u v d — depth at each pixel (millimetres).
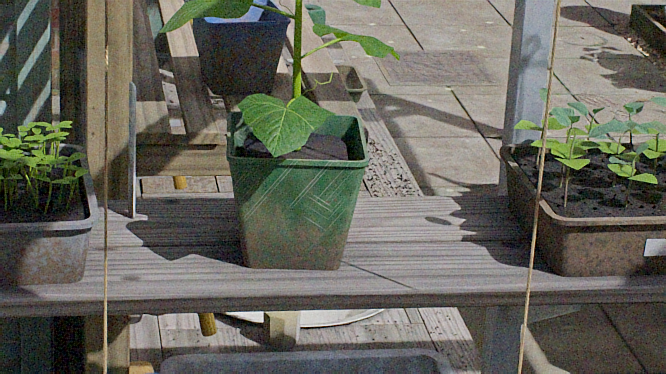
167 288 1326
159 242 1411
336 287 1345
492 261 1409
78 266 1320
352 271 1375
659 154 1434
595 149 1530
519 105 1531
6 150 1385
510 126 1545
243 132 1424
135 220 1450
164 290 1322
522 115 1535
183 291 1322
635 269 1395
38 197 1355
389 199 1527
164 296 1314
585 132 1486
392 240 1444
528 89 1527
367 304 1343
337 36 1405
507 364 1627
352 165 1324
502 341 1617
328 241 1360
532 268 1400
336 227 1354
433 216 1495
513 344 1620
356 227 1462
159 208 1478
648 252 1388
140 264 1366
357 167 1327
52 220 1313
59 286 1319
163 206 1483
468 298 1356
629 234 1377
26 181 1386
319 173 1328
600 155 1519
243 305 1326
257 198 1337
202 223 1452
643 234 1379
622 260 1388
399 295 1345
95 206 1331
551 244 1385
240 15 1293
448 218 1493
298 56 1336
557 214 1381
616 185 1451
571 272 1385
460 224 1481
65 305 1301
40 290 1310
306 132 1289
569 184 1447
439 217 1494
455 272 1384
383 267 1386
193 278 1346
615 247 1381
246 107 1310
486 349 1637
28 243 1300
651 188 1448
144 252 1388
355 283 1354
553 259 1388
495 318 1607
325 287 1344
